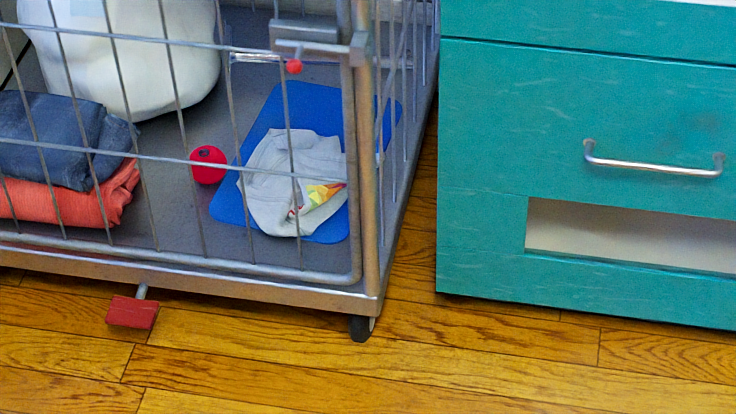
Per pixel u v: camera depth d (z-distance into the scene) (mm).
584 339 1920
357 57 1428
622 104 1556
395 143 1815
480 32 1520
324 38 1438
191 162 1653
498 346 1916
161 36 1941
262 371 1896
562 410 1832
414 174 2177
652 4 1443
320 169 1913
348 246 1842
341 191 1905
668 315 1816
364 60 1429
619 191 1661
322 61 2076
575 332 1930
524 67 1545
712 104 1529
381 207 1781
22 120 1877
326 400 1856
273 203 1867
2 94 1925
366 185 1614
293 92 2075
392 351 1915
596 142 1608
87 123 1866
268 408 1849
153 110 1984
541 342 1919
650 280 1771
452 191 1722
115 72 1934
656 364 1884
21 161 1797
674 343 1910
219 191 1921
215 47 1501
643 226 1909
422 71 2109
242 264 1787
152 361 1914
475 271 1830
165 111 2016
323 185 1888
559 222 1920
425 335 1934
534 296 1843
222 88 2093
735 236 1890
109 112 1973
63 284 2026
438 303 1977
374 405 1847
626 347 1908
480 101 1597
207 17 2024
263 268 1782
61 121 1870
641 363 1886
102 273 1854
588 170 1646
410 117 2031
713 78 1501
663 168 1570
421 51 2145
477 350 1912
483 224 1756
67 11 1898
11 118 1881
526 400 1846
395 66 1728
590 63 1521
